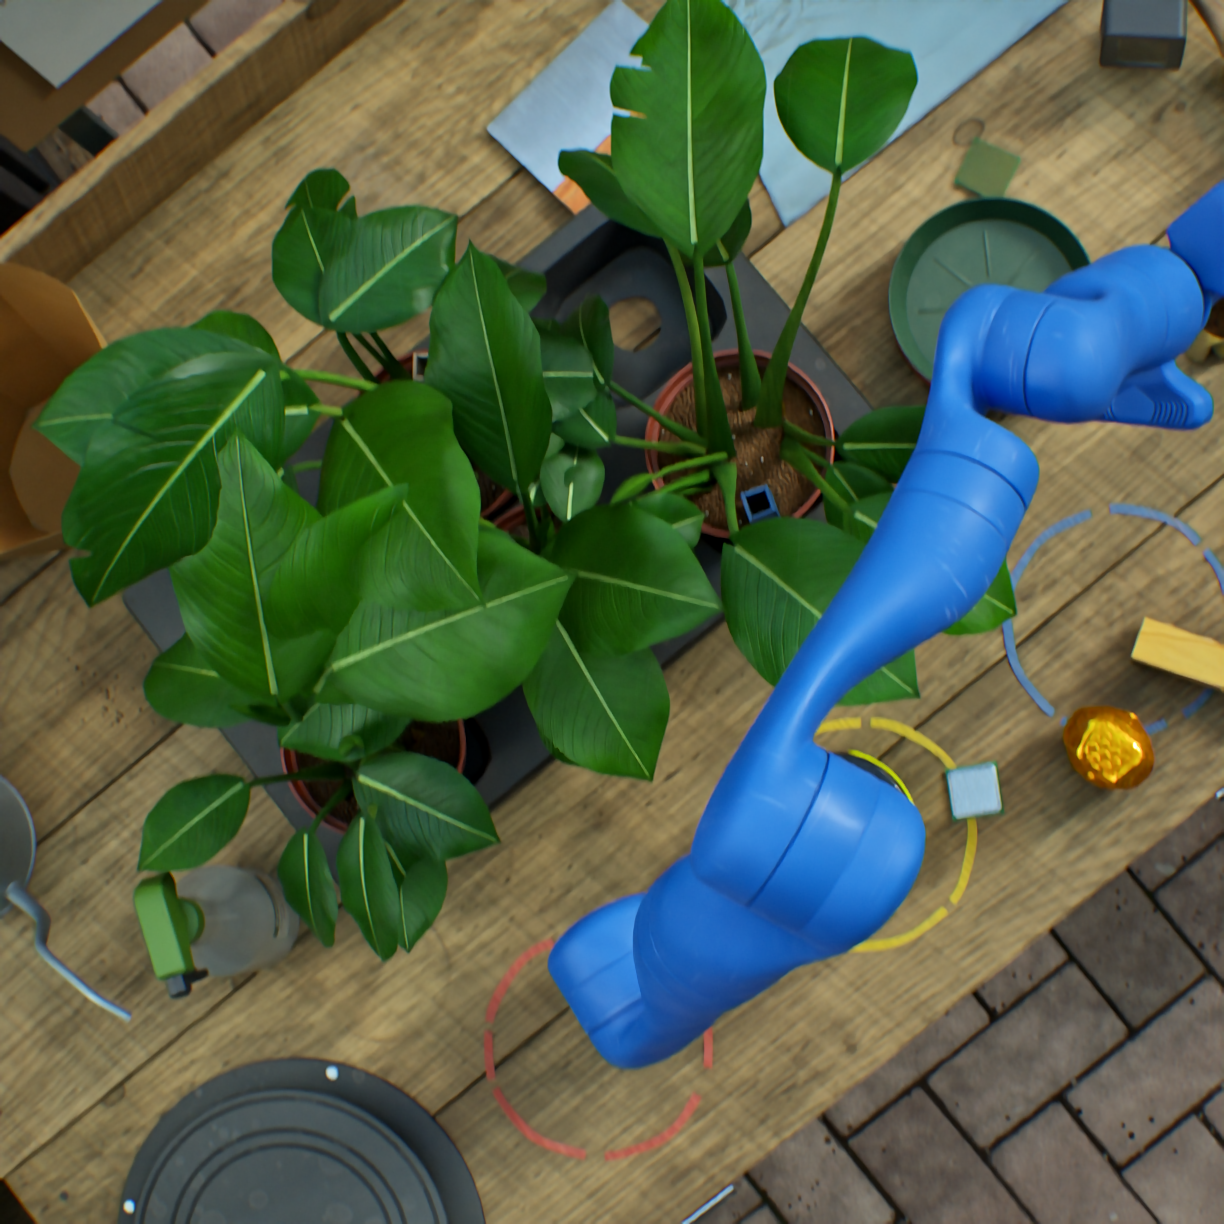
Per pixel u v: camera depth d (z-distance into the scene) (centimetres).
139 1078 209.6
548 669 178.6
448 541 162.9
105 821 212.1
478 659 168.4
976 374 146.3
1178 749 201.3
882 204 208.5
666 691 178.4
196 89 204.5
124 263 216.5
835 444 188.3
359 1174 202.8
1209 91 205.8
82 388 169.0
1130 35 198.8
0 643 214.7
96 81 195.1
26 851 210.8
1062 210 206.5
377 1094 206.5
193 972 188.2
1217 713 201.1
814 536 176.0
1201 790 200.7
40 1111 210.5
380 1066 207.1
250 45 204.2
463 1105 206.0
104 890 211.5
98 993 191.8
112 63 194.5
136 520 167.4
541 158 211.8
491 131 212.6
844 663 137.4
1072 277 152.9
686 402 199.2
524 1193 204.6
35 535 211.6
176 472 166.9
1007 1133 278.6
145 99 302.7
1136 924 278.7
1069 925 279.6
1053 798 202.2
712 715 206.3
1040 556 204.1
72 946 211.4
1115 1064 277.5
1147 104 206.4
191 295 215.4
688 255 176.2
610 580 174.7
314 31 208.6
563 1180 204.3
